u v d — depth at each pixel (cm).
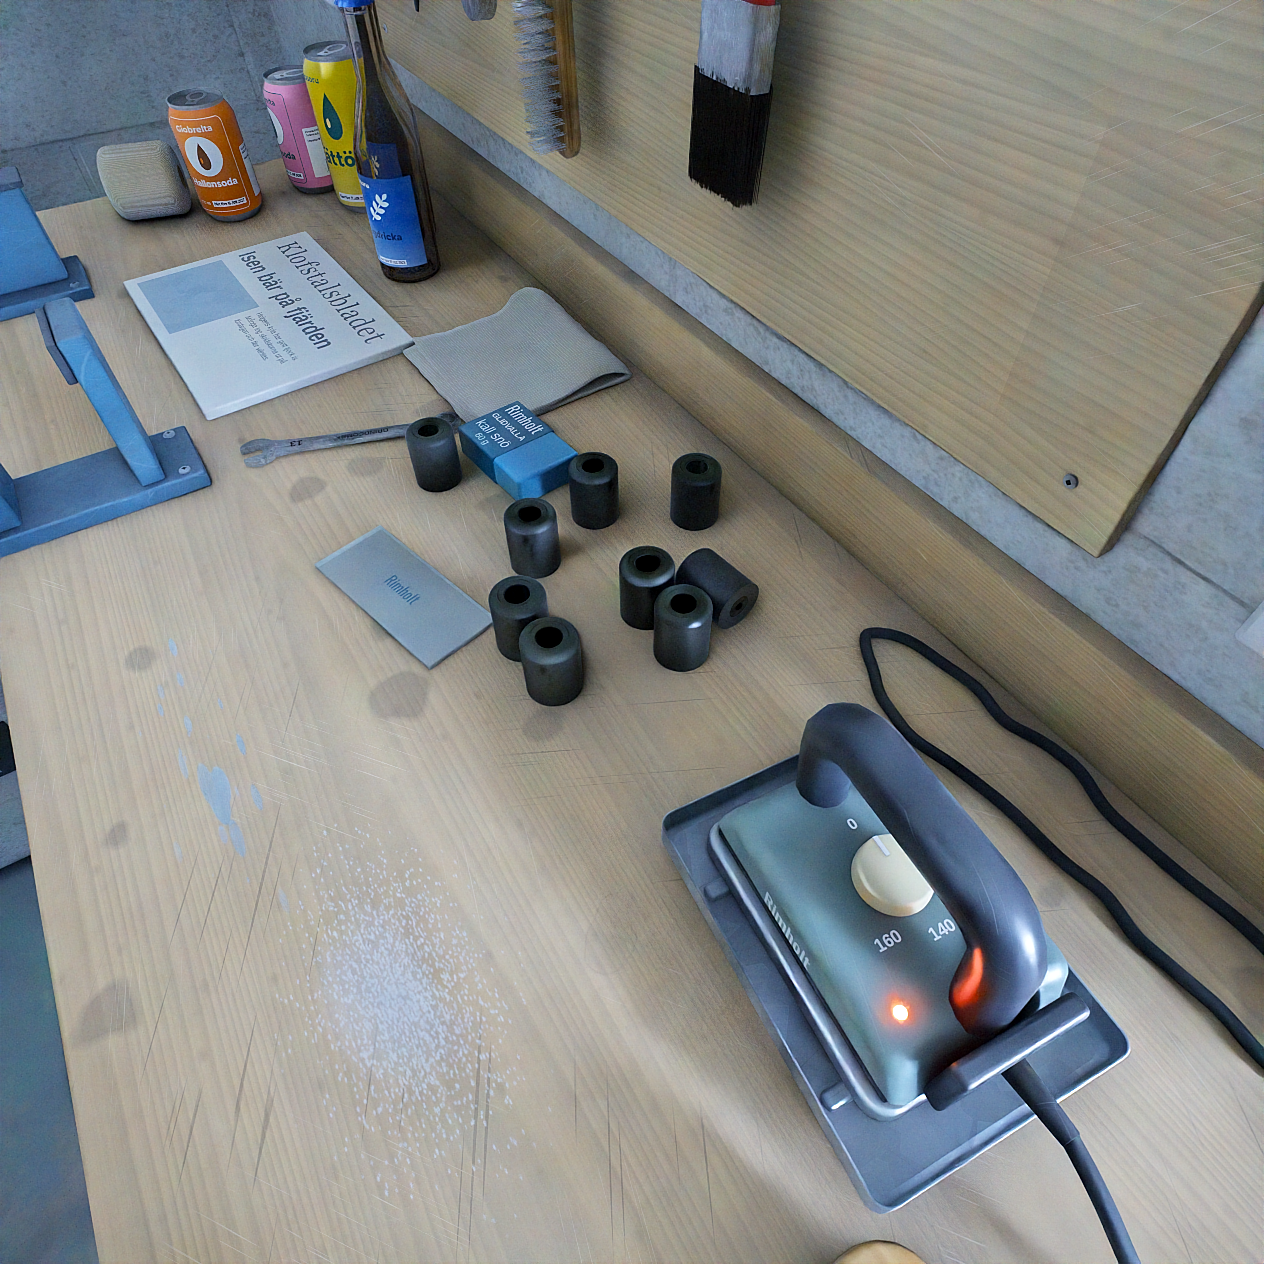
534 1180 34.0
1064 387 38.9
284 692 50.1
